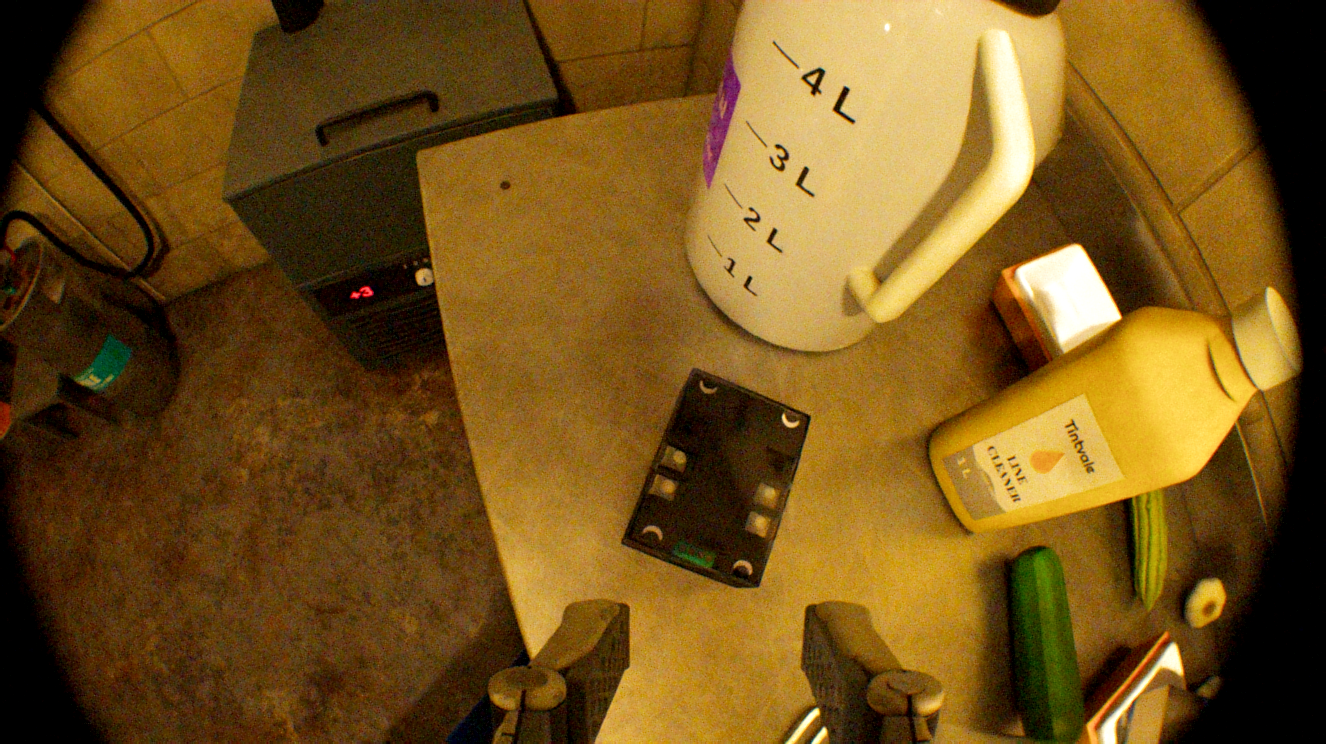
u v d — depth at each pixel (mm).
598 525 312
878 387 361
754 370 357
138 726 810
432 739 957
